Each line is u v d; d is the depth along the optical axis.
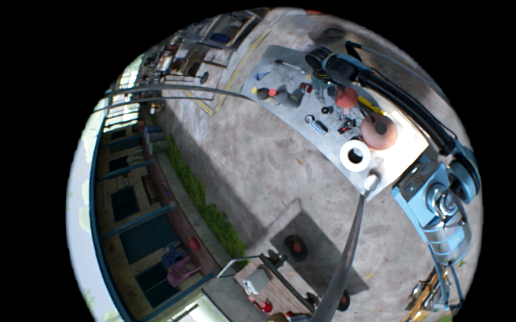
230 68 1.555
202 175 2.903
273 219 2.193
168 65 1.265
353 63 0.205
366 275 1.622
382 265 1.451
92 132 6.431
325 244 1.842
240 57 1.376
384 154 0.590
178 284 3.596
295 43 0.938
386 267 1.423
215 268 3.052
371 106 0.499
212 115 2.146
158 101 3.548
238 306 2.730
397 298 1.394
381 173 0.637
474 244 0.475
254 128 1.805
